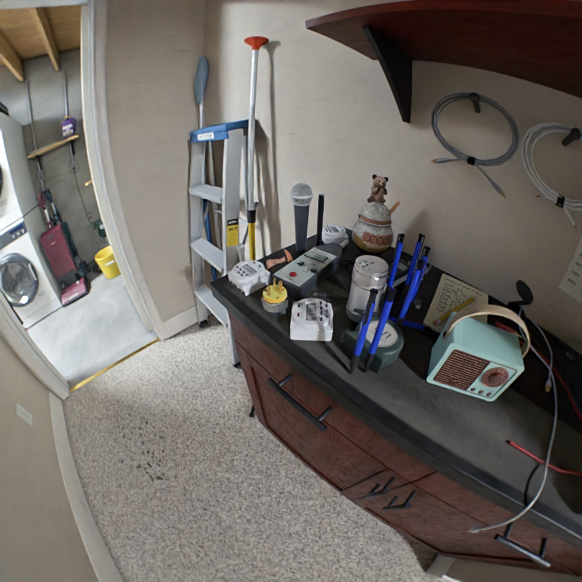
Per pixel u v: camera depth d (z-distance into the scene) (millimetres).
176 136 929
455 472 179
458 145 364
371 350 272
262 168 849
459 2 84
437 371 261
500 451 175
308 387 400
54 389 838
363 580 376
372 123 482
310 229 818
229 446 909
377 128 481
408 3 123
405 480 307
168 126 870
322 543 544
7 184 758
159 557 396
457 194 422
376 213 472
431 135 397
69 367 1101
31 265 1186
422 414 246
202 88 802
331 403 366
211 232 1363
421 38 200
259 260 533
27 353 670
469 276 478
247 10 455
